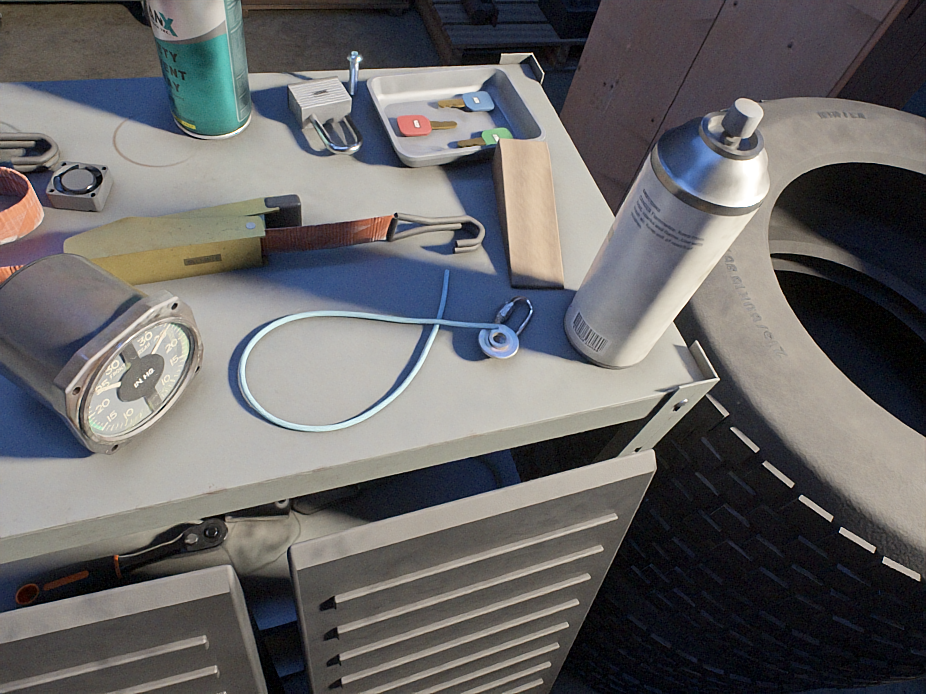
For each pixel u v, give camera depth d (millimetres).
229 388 409
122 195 478
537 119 575
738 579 709
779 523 574
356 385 425
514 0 2249
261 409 400
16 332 328
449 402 430
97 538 378
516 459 1126
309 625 436
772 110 808
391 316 460
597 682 1136
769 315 612
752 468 574
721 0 1253
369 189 524
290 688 1120
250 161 519
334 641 465
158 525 389
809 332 1171
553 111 622
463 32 2089
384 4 2239
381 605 453
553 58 2229
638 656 952
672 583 788
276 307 448
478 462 867
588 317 443
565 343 473
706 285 624
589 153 1686
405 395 427
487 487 849
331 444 400
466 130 583
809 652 720
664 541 757
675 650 881
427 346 445
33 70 1838
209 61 466
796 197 1000
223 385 409
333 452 397
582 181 574
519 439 452
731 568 711
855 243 995
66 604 349
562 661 683
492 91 618
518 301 487
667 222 354
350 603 425
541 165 531
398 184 533
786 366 577
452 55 2077
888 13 1063
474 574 472
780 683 877
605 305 423
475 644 564
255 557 754
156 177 493
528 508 434
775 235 961
